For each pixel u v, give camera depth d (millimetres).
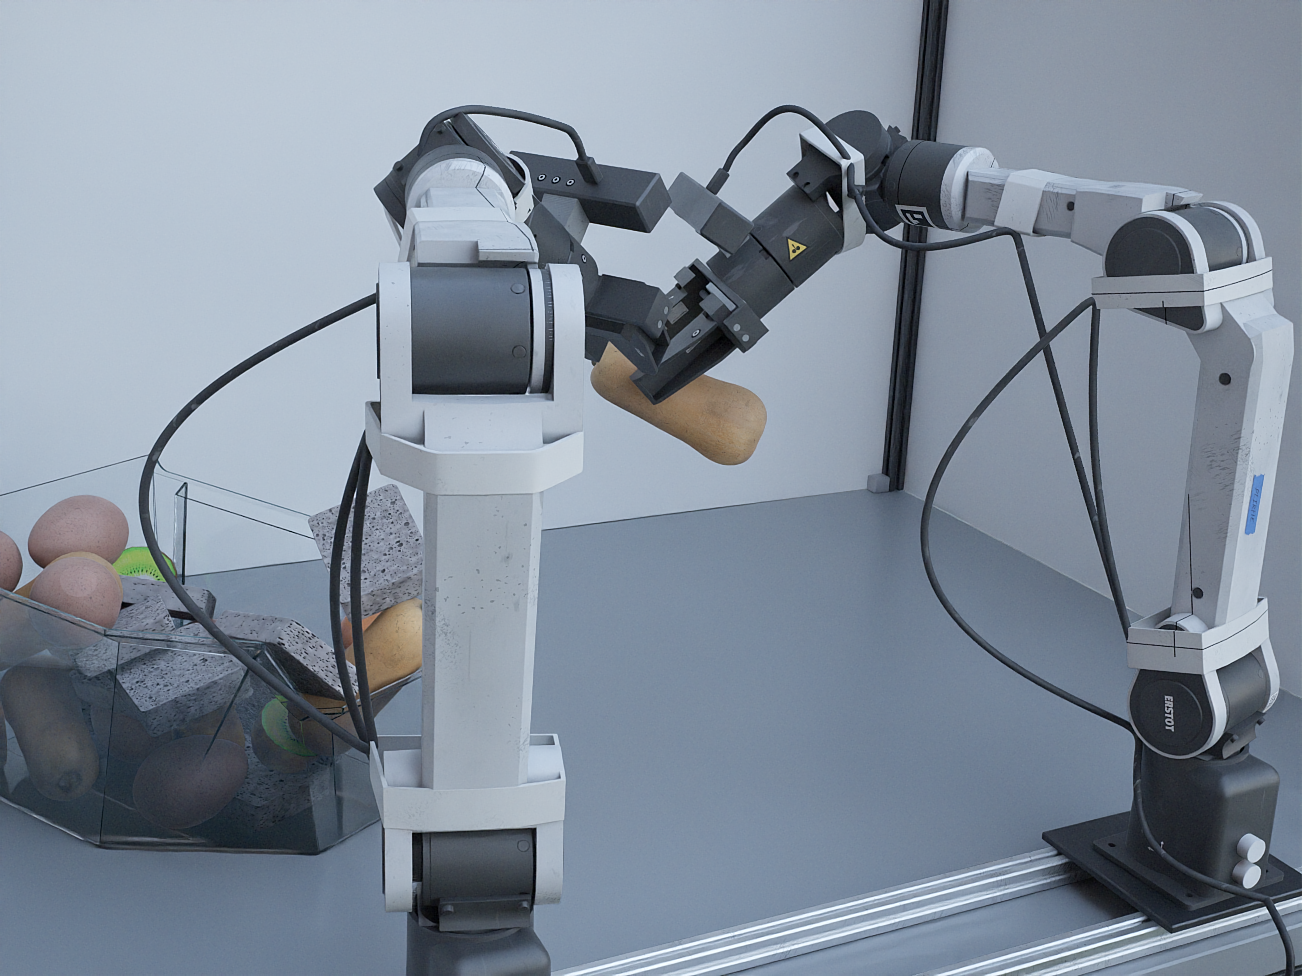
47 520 1241
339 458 1680
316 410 1654
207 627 896
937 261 1880
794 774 1313
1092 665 1532
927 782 1309
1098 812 1275
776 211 1216
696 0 1702
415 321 753
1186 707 1085
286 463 1656
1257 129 1457
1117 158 1612
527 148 1669
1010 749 1368
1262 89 1447
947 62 1826
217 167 1541
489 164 936
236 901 1115
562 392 769
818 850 1206
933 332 1901
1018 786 1309
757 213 1808
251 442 1634
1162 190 1074
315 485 1677
